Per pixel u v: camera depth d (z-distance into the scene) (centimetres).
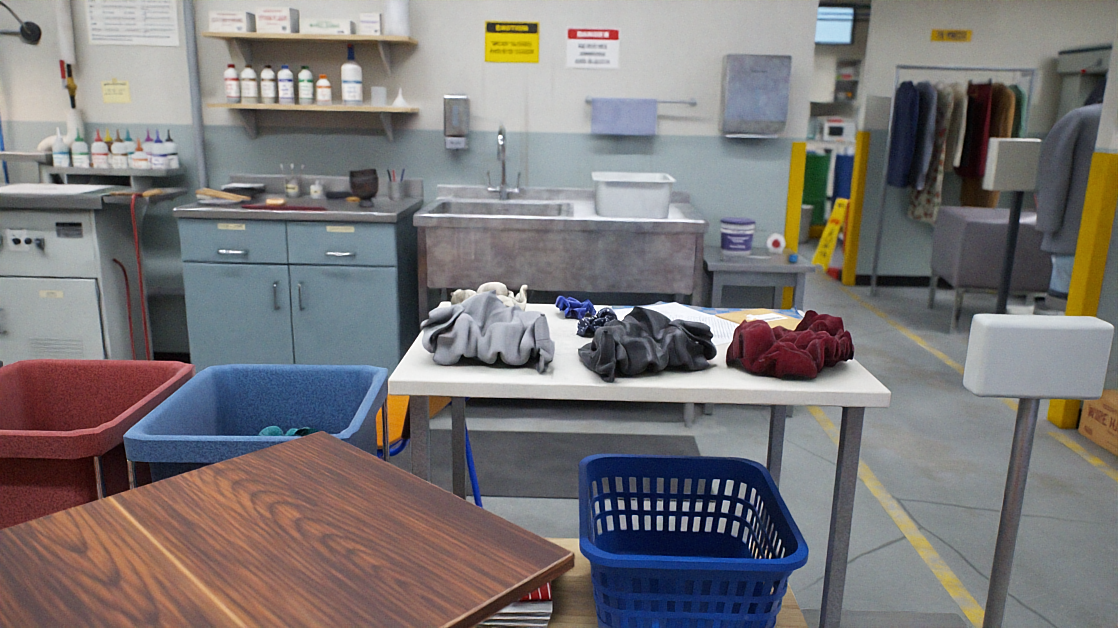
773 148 387.4
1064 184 414.9
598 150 388.9
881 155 632.0
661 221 334.0
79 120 382.8
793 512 284.0
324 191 393.8
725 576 156.7
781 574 157.0
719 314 188.3
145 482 180.3
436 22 376.2
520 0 373.4
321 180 392.5
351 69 367.0
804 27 374.2
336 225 339.1
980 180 607.3
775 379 145.6
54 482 161.2
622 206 342.0
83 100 387.1
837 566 151.9
